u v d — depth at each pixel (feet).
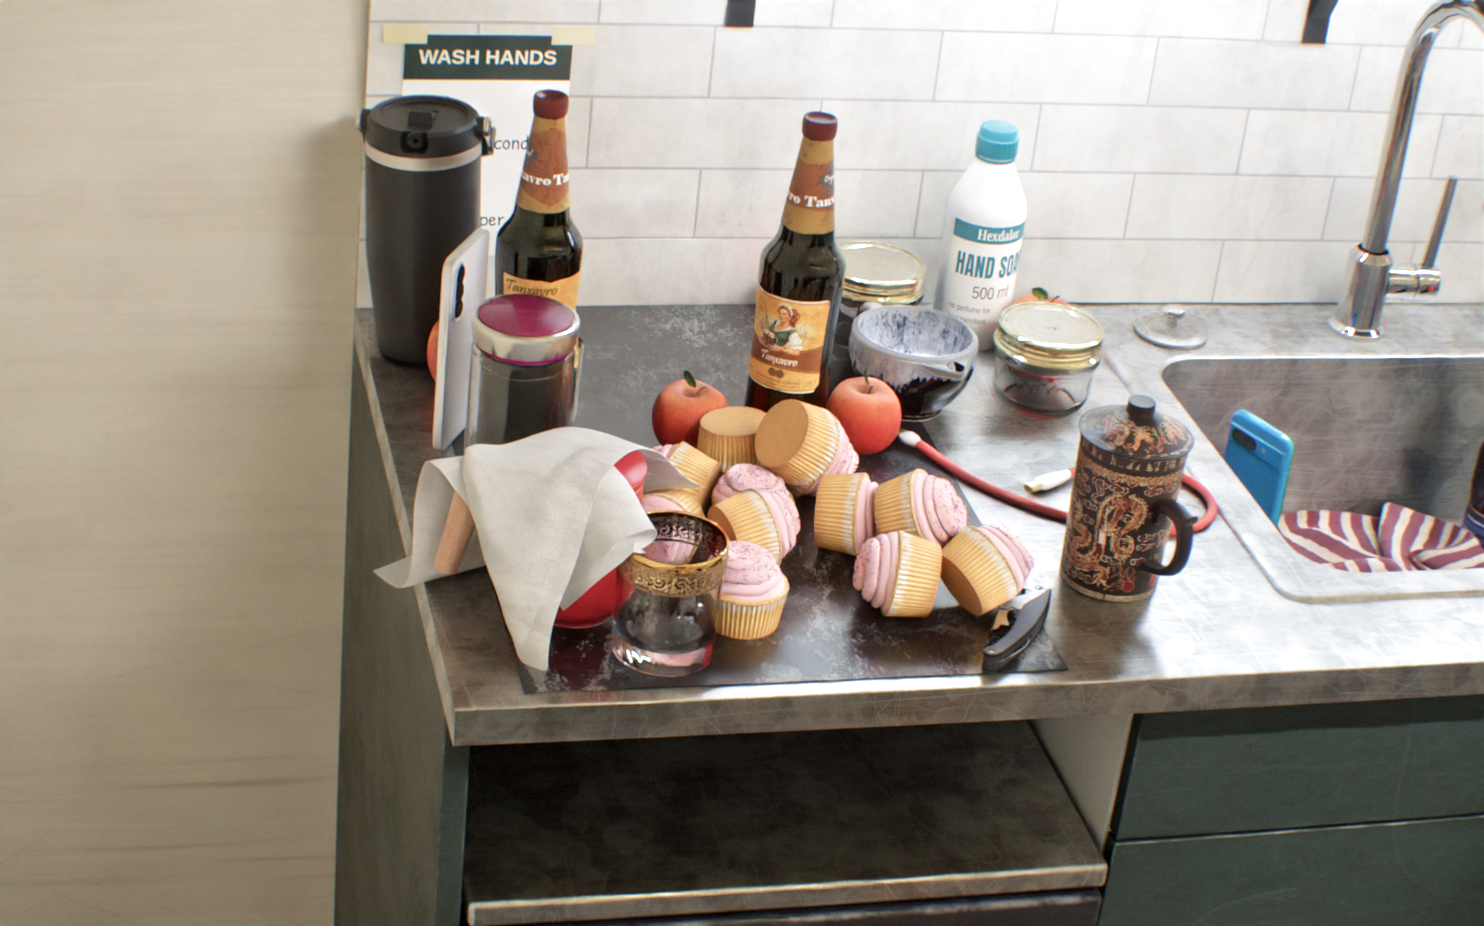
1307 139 8.052
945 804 6.913
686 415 6.934
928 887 6.649
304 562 8.048
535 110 6.700
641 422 7.201
